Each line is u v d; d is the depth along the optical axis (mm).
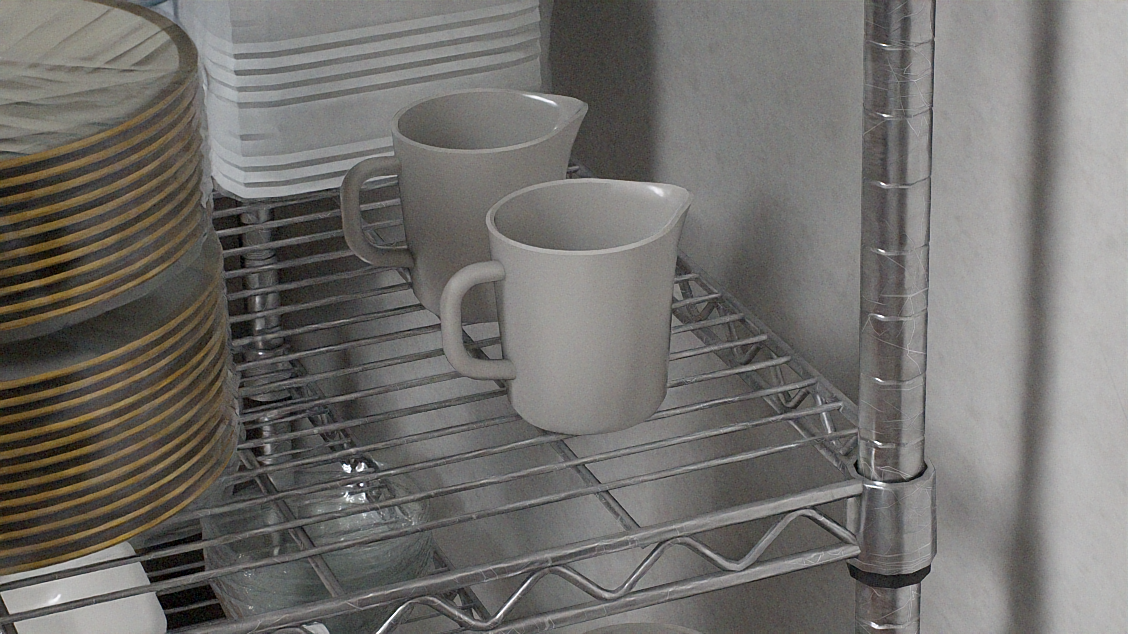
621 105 1443
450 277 1177
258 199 1890
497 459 1745
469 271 1069
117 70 1025
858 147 1200
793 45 1241
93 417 972
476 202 1158
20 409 964
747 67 1291
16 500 971
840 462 1126
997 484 1140
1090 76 1016
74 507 998
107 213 971
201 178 1022
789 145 1264
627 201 1115
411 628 2002
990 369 1128
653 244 1065
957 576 1189
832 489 1052
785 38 1247
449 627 1912
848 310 1239
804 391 1147
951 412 1166
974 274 1125
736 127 1315
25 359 997
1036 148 1061
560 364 1078
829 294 1254
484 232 1164
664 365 1100
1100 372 1048
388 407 1951
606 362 1077
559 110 1199
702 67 1338
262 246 1268
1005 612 1155
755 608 1402
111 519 995
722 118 1328
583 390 1082
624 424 1094
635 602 1037
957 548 1184
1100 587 1078
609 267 1058
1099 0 1001
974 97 1098
